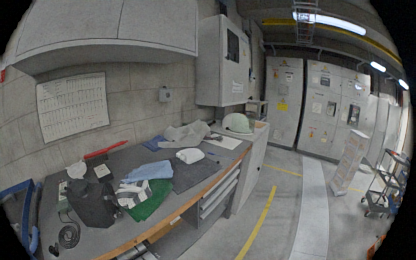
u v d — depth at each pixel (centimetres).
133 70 67.2
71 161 46.4
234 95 113.7
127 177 39.5
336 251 32.0
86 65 44.1
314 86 179.2
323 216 81.1
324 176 146.3
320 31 140.0
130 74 66.5
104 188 26.4
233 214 115.1
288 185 147.0
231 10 129.5
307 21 92.4
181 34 53.2
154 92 83.2
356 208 60.1
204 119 134.2
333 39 137.8
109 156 62.3
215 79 97.4
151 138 89.5
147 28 39.5
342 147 157.4
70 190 20.1
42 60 15.5
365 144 69.3
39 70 19.7
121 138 71.3
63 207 20.9
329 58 167.1
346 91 131.8
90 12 19.4
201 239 88.7
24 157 19.1
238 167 86.8
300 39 154.3
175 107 101.0
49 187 26.8
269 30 228.8
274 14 121.4
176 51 54.4
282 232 83.3
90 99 50.9
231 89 107.0
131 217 29.7
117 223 26.4
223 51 86.5
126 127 72.8
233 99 113.6
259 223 100.0
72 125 45.1
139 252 54.4
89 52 31.5
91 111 52.8
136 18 34.1
